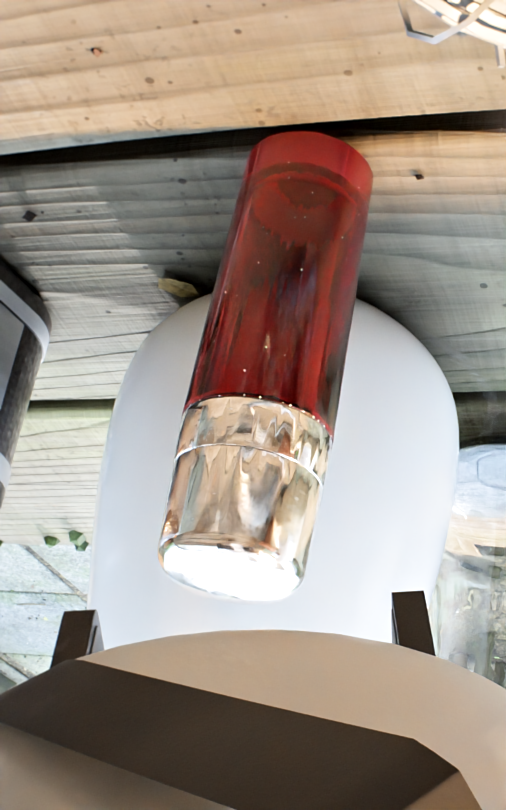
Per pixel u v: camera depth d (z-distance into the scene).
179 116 0.235
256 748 0.093
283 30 0.212
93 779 0.107
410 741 0.088
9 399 0.282
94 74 0.226
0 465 0.278
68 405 0.349
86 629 0.154
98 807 0.103
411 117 0.237
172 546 0.200
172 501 0.204
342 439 0.250
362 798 0.083
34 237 0.275
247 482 0.201
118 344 0.312
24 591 2.894
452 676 0.127
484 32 0.191
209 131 0.238
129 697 0.110
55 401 0.351
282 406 0.207
